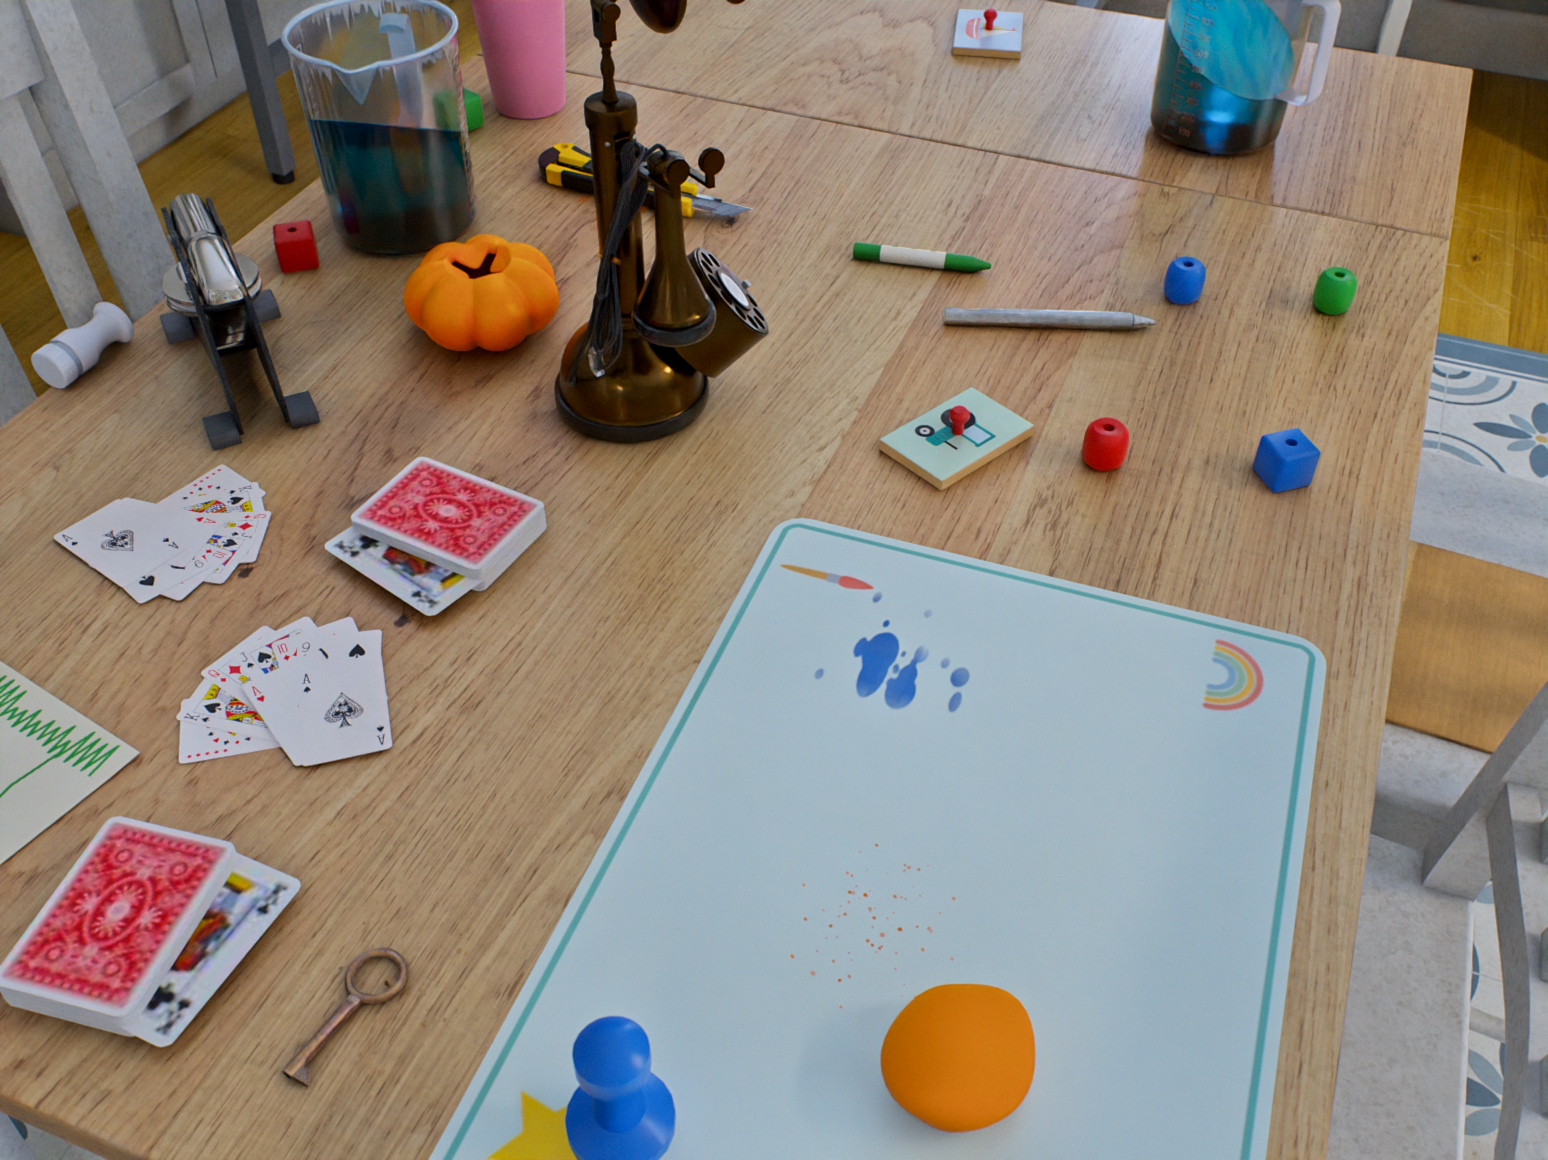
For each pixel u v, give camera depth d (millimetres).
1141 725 723
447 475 836
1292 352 956
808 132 1172
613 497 848
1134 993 616
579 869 662
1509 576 1227
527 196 1096
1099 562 811
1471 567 1234
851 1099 582
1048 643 763
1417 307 995
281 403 877
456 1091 586
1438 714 1117
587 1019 606
